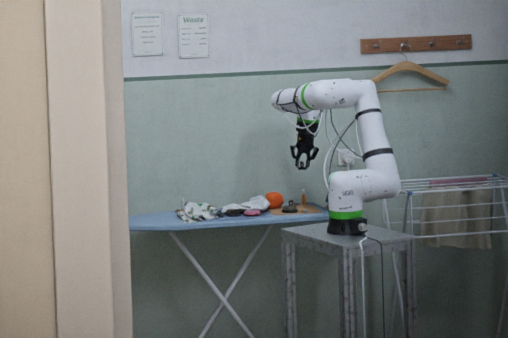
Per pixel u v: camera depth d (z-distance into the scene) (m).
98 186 1.487
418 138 6.342
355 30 6.269
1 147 1.479
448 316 6.400
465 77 6.375
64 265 1.483
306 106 5.513
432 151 6.357
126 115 6.085
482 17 6.381
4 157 1.480
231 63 6.166
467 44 6.352
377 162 5.329
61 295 1.483
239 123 6.182
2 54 1.476
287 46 6.212
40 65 1.484
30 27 1.480
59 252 1.481
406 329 5.200
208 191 6.166
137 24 6.075
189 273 6.163
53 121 1.475
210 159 6.163
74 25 1.476
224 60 6.160
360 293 6.316
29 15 1.480
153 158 6.114
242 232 6.202
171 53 6.114
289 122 6.225
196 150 6.149
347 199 5.232
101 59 1.482
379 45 6.210
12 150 1.481
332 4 6.244
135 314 6.124
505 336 6.457
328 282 6.286
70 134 1.479
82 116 1.481
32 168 1.486
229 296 6.201
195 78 6.137
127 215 1.654
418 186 5.935
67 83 1.476
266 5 6.187
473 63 6.380
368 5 6.276
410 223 5.745
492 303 6.439
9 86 1.478
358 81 5.468
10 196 1.483
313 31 6.232
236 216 5.879
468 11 6.367
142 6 6.082
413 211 6.350
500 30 6.399
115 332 1.656
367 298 6.323
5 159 1.480
